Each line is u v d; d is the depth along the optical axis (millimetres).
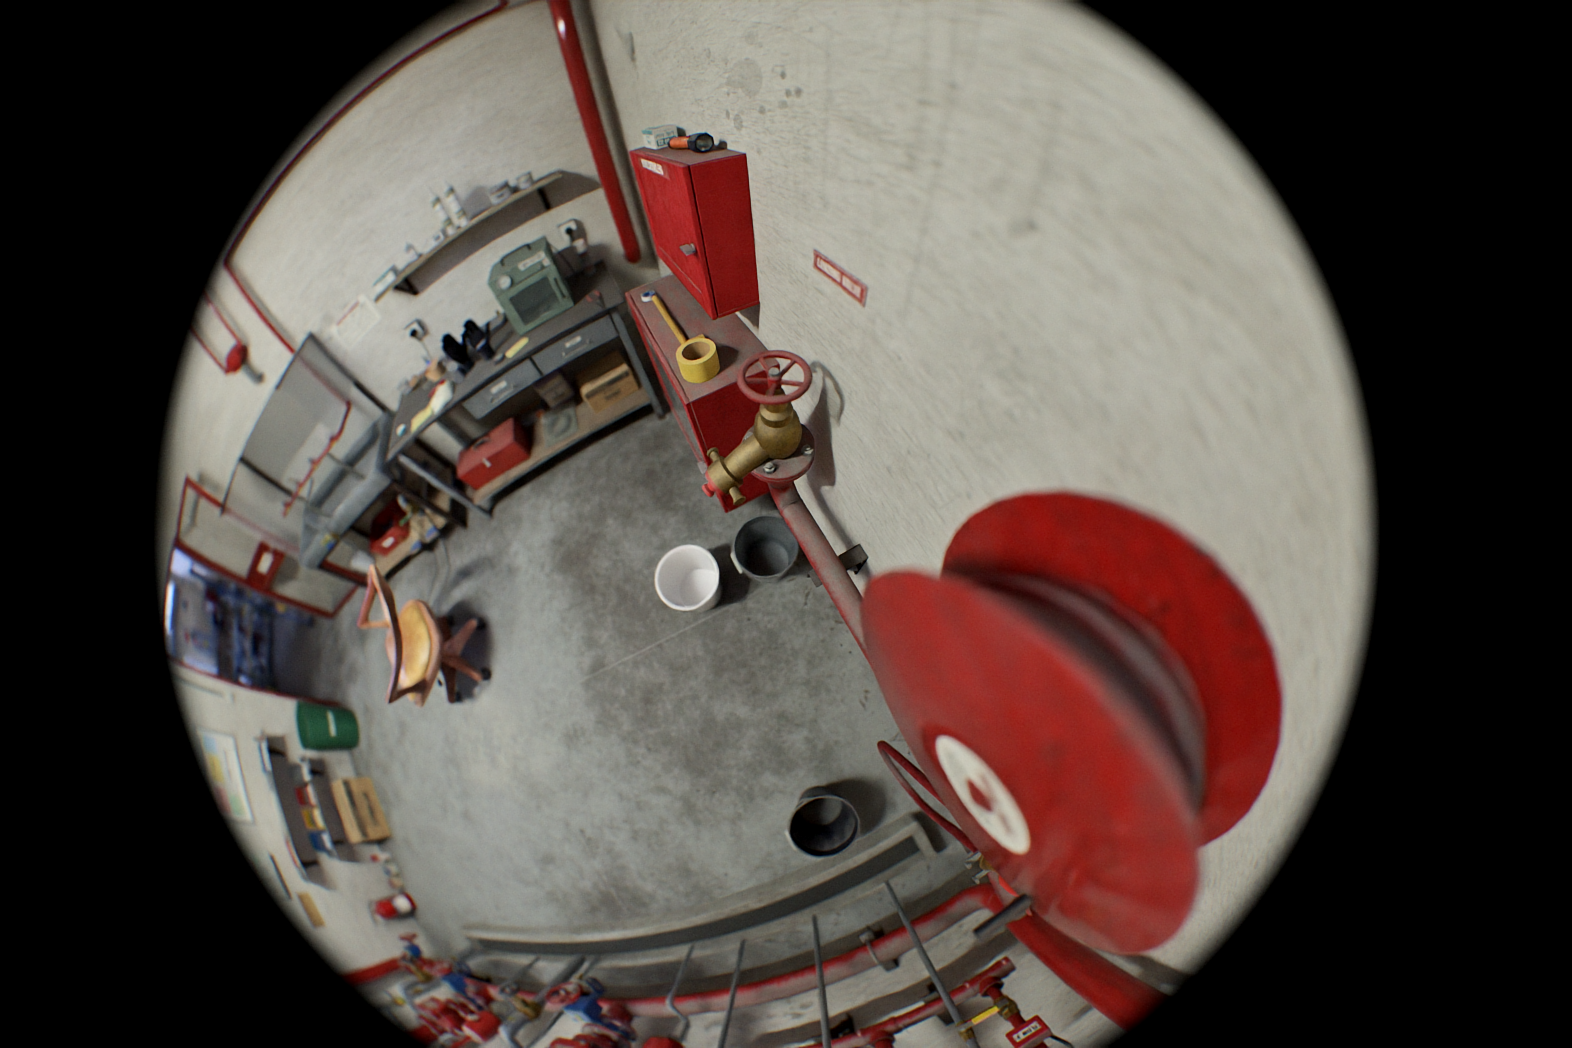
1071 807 138
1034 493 276
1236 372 85
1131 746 92
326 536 1105
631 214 1368
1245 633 88
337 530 1156
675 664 1590
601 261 1506
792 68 227
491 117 523
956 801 378
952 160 205
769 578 1538
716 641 1621
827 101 248
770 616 1651
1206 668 124
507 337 1324
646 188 701
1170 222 74
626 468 1996
